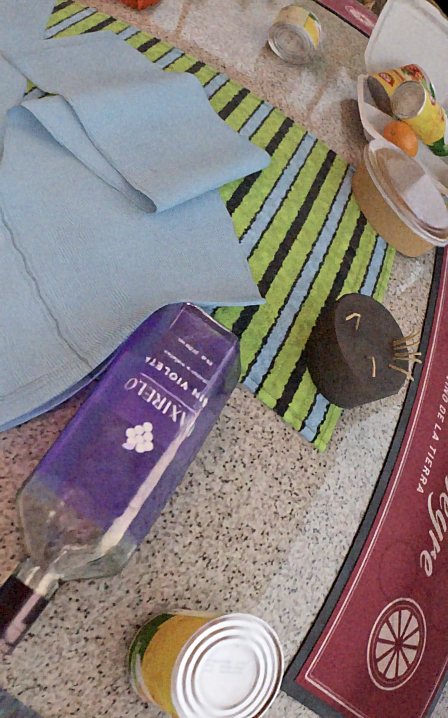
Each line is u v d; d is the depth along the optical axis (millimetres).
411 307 471
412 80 456
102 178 478
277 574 392
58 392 401
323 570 393
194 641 284
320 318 453
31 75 519
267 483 412
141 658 341
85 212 462
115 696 365
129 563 393
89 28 563
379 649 369
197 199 479
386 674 362
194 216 473
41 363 424
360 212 499
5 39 543
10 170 471
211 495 409
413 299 475
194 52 568
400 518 402
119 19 581
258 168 485
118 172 480
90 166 481
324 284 464
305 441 423
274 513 406
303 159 515
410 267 488
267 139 519
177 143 493
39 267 453
